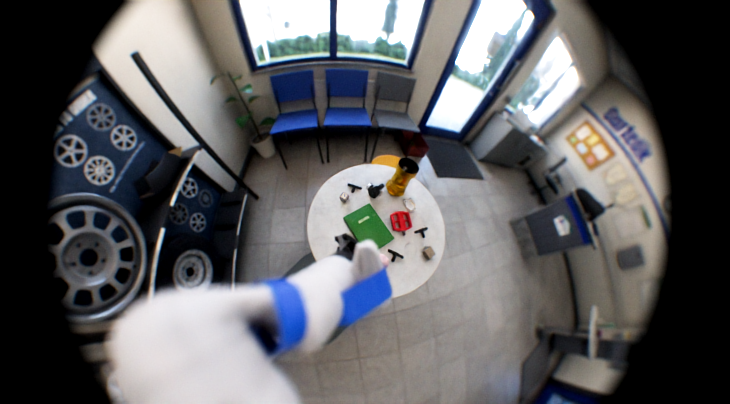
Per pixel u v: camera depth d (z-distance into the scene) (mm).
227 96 797
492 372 574
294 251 1008
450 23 476
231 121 944
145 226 253
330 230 584
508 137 1241
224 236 793
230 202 888
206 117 636
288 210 1146
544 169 1637
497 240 1216
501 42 482
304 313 75
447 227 1222
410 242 593
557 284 965
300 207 1169
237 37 428
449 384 582
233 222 847
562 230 648
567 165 1081
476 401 439
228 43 436
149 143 259
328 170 1367
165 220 297
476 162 1784
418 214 658
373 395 566
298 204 1179
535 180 1908
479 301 923
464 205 1364
